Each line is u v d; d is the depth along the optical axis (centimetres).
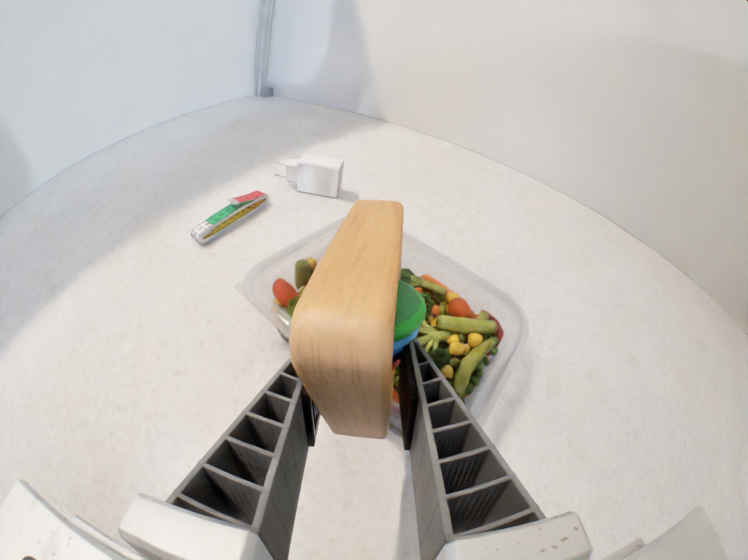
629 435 20.2
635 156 44.9
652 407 22.5
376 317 6.4
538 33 41.6
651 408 22.4
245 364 21.7
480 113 59.1
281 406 7.8
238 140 51.8
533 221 45.4
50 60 22.1
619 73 37.1
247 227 33.2
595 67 39.5
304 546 13.4
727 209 33.8
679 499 13.8
